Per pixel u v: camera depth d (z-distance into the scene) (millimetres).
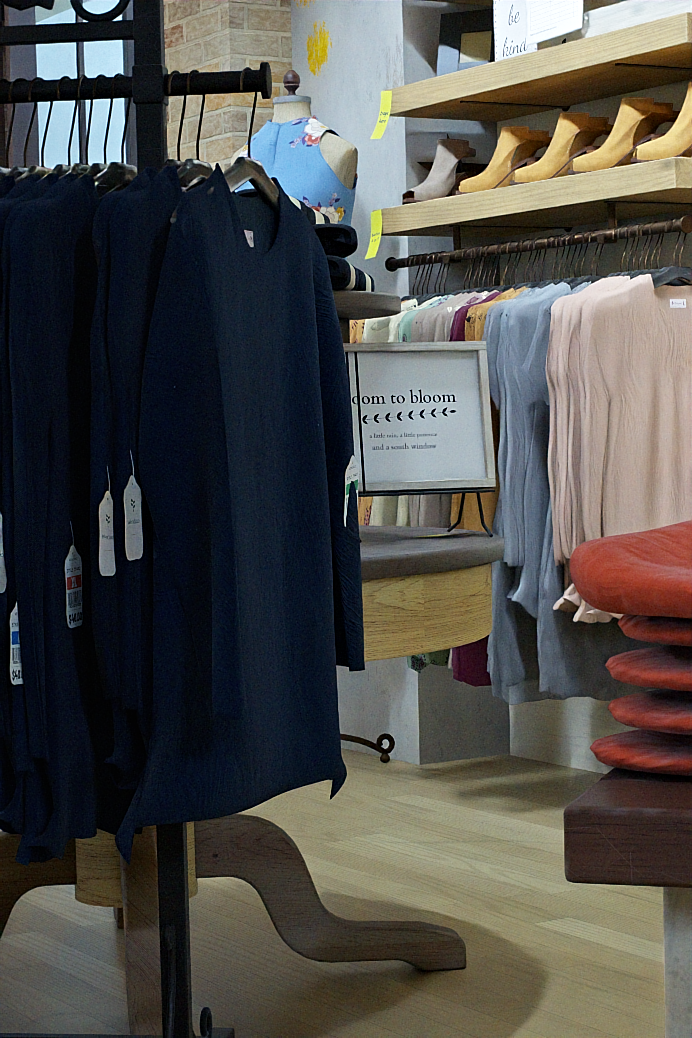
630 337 4587
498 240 5857
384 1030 3267
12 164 7873
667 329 4638
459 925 3933
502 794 5289
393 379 3531
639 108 4878
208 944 3836
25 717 2309
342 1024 3305
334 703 2607
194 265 2268
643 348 4608
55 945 3855
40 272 2304
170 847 2532
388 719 5893
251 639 2425
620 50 4788
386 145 5769
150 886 3299
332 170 5563
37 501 2292
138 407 2326
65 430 2361
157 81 2483
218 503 2239
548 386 4699
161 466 2301
